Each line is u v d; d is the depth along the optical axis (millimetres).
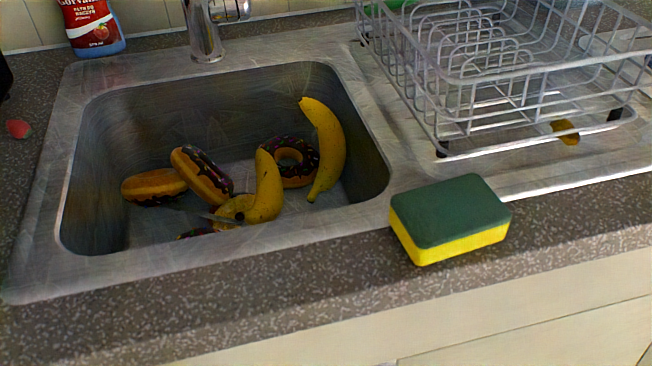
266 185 714
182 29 850
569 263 493
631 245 500
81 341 411
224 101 767
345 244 479
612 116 603
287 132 824
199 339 424
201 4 701
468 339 598
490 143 595
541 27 802
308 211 744
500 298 557
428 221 452
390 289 446
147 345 412
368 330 532
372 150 611
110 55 793
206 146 803
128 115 742
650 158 552
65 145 612
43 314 432
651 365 801
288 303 431
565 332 651
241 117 789
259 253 474
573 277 568
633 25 804
